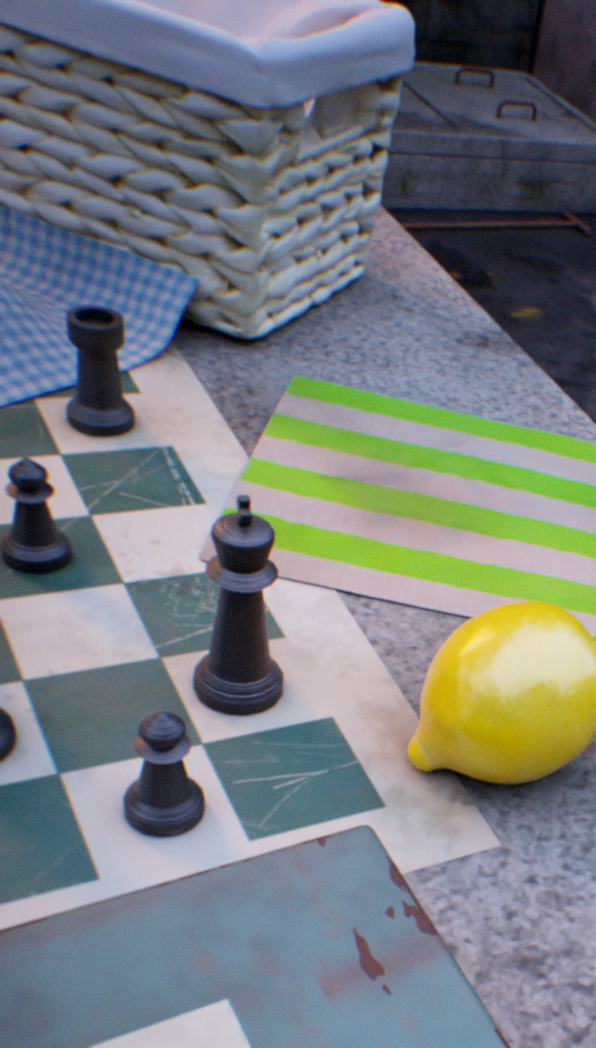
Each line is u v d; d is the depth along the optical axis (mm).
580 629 406
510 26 3129
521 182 2847
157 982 255
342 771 414
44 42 546
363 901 283
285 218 597
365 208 675
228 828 384
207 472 527
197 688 421
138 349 587
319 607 477
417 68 3006
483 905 386
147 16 518
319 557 499
